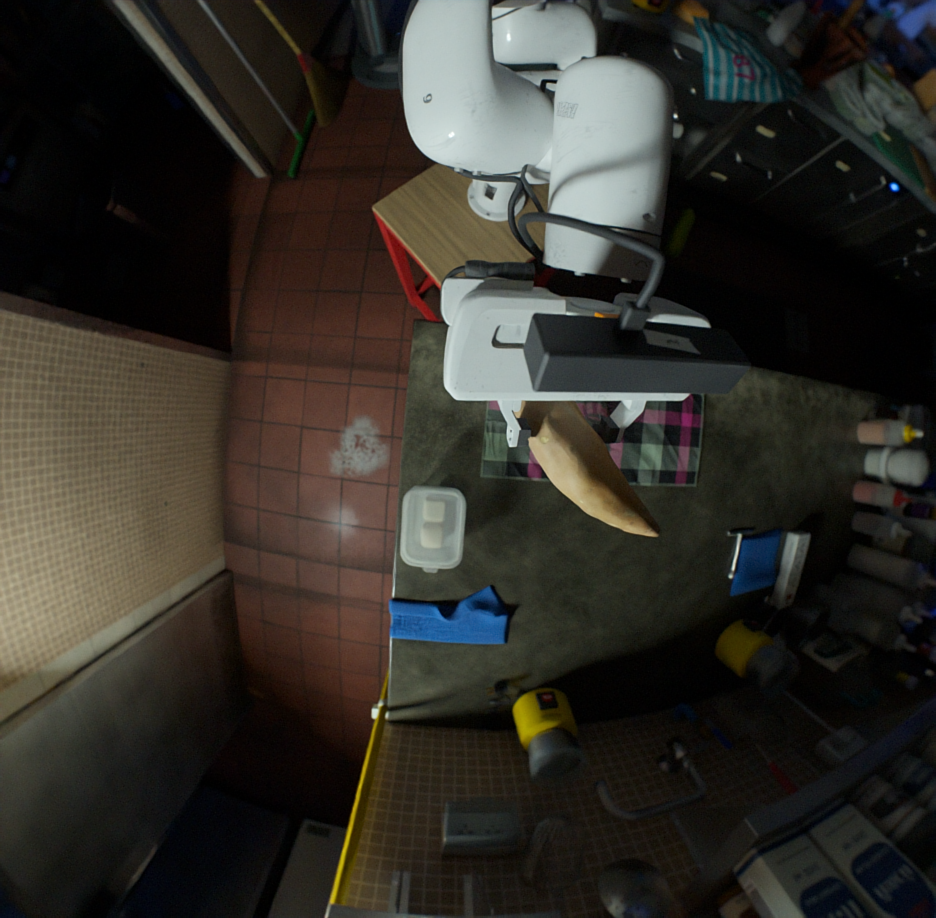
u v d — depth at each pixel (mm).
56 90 1006
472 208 671
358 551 1357
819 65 435
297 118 1429
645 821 291
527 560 592
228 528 1354
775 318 1407
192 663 946
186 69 676
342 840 1127
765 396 607
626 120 133
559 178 172
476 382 223
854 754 226
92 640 553
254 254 1399
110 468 740
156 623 824
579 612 589
